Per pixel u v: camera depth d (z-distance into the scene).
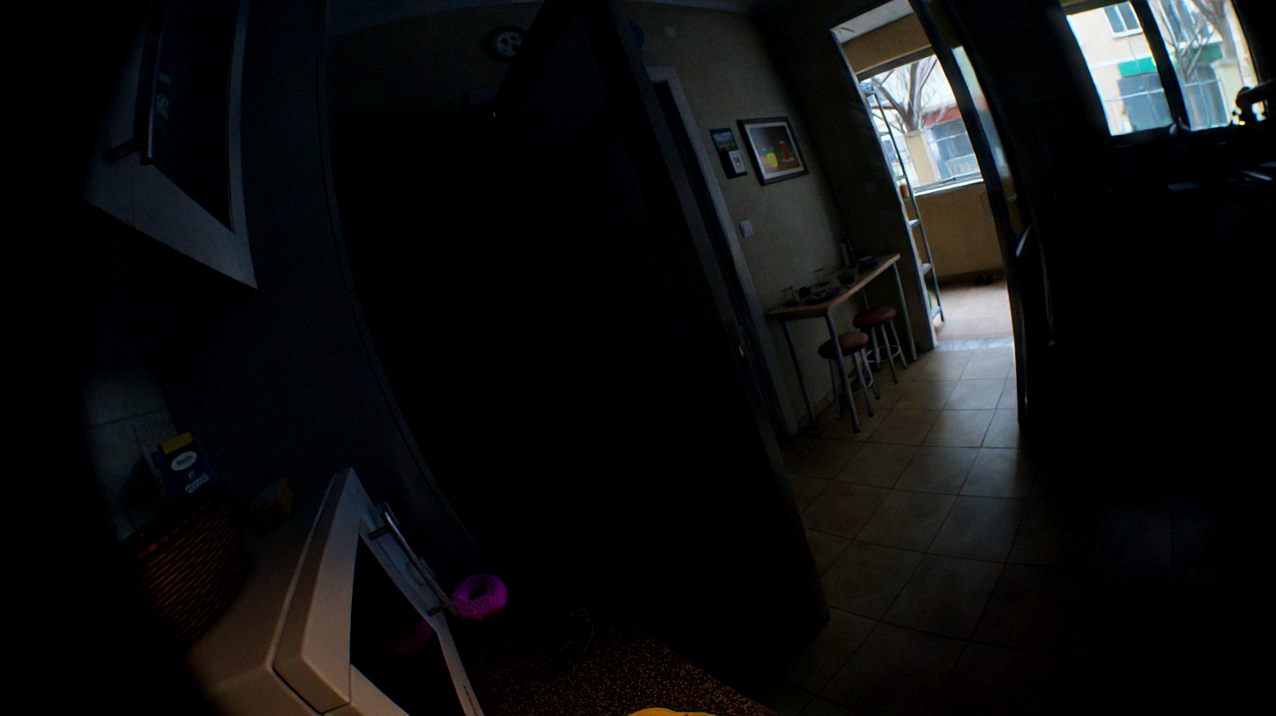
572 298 1.574
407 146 1.347
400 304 1.324
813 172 2.892
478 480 1.433
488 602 0.450
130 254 0.097
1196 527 0.480
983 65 1.835
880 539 1.427
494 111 1.574
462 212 1.500
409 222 1.359
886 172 2.671
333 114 0.760
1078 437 1.279
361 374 0.559
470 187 1.523
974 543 1.149
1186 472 0.669
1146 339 1.202
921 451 1.856
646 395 1.356
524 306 1.640
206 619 0.078
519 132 1.469
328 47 0.586
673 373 1.175
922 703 0.646
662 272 1.070
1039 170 1.851
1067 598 0.679
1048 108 1.648
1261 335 0.596
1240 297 0.691
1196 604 0.300
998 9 1.397
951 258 4.060
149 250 0.119
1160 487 0.728
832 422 2.516
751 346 2.425
